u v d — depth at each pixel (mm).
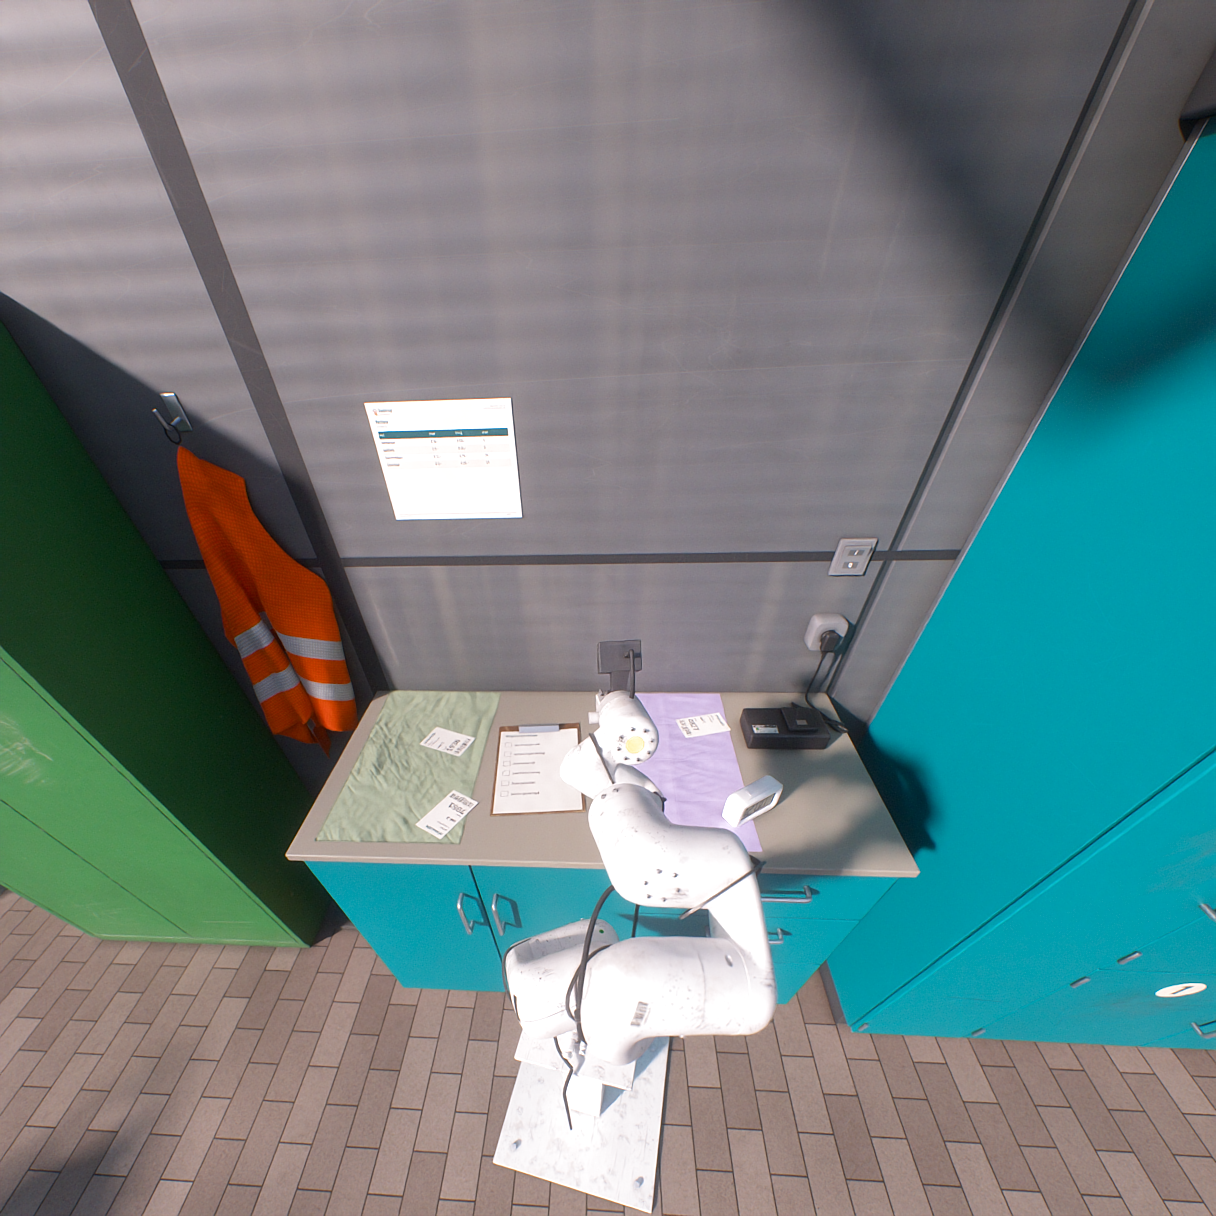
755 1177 1357
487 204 751
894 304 807
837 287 796
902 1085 1498
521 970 580
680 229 759
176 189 756
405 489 1051
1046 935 985
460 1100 1510
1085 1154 1368
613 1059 409
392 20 639
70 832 1344
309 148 720
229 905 1626
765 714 1243
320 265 809
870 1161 1373
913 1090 1488
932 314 813
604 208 747
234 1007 1731
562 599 1221
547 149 709
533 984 557
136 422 989
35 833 1357
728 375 885
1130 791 728
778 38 633
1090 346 801
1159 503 697
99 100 698
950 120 672
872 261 773
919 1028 1444
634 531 1092
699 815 1081
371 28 644
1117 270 760
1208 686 637
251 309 854
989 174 704
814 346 850
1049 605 865
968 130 678
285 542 1153
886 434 937
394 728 1332
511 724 1329
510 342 868
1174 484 679
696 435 954
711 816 1078
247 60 667
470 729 1318
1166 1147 1373
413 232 776
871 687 1364
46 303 863
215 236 791
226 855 1439
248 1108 1514
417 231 775
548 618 1261
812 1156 1385
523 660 1360
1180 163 679
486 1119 1473
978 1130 1414
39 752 1101
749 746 1217
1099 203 718
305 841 1068
